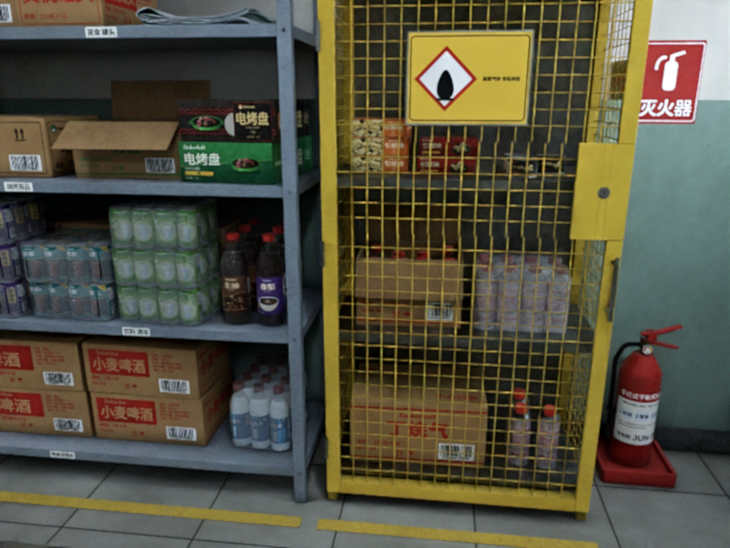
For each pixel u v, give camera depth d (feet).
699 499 6.178
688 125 6.030
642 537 5.644
